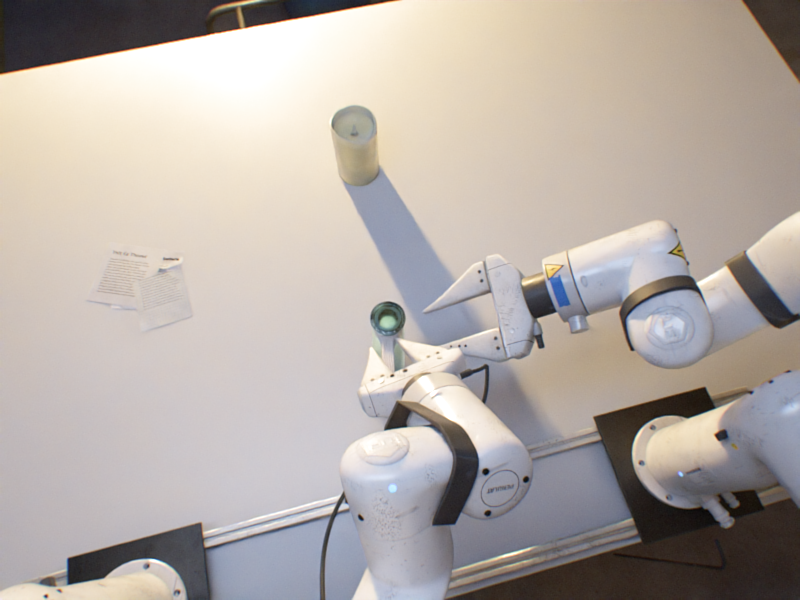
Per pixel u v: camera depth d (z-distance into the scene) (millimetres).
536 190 975
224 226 949
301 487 783
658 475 736
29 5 2407
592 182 981
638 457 763
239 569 743
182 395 835
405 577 421
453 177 987
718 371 847
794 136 1019
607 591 1520
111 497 779
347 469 404
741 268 558
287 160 1002
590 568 1542
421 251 929
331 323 880
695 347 488
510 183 981
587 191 974
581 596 1516
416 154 1006
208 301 895
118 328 878
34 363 856
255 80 1076
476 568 724
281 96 1060
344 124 910
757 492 762
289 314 886
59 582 719
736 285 569
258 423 819
